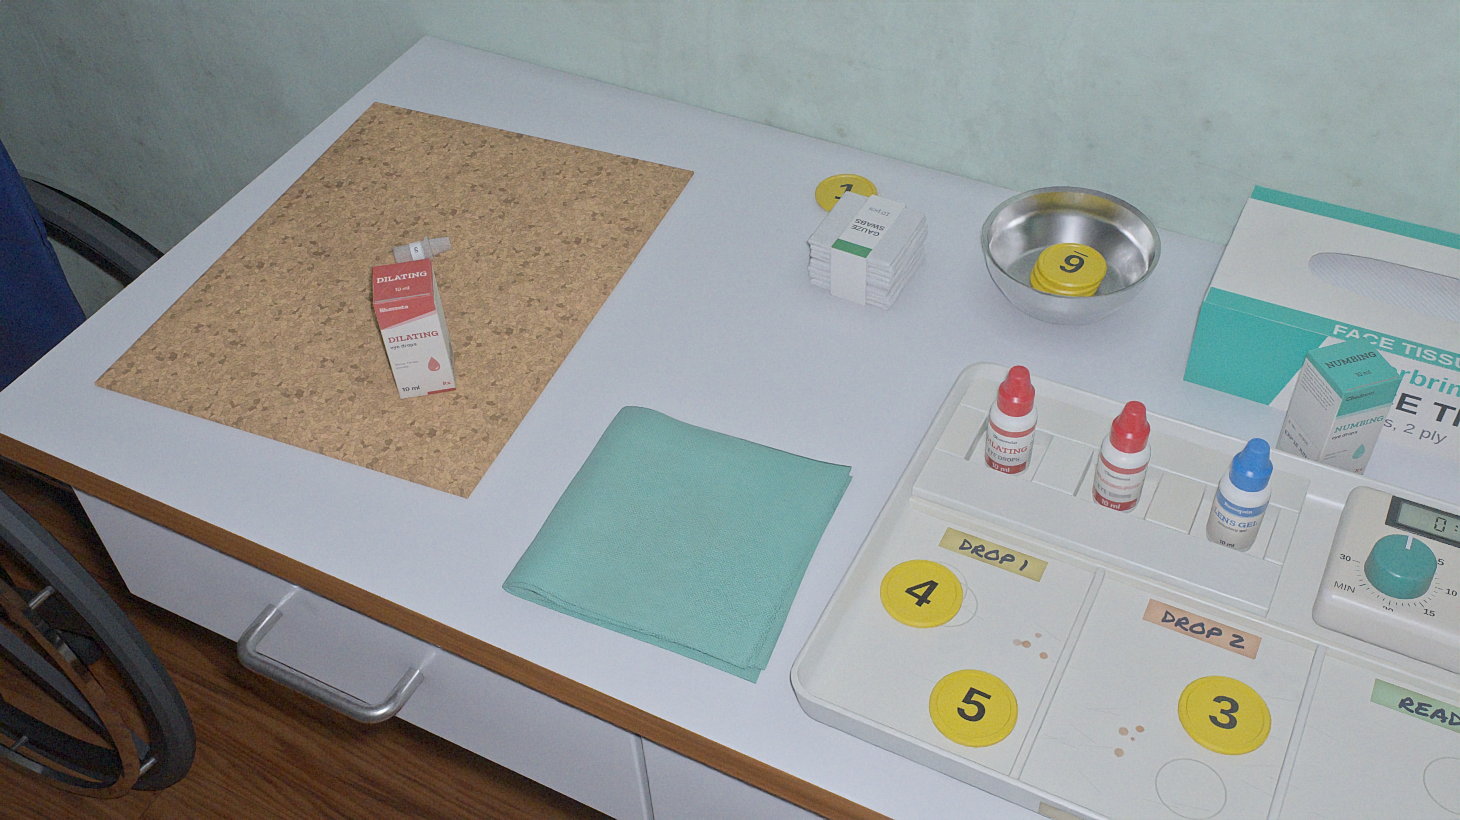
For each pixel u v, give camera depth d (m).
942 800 0.602
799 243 0.857
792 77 0.909
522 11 0.980
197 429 0.771
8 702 1.615
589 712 0.667
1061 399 0.737
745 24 0.899
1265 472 0.645
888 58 0.866
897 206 0.821
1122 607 0.661
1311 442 0.695
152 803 1.519
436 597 0.687
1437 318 0.710
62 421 0.780
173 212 1.359
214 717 1.589
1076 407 0.733
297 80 1.143
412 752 1.548
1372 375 0.667
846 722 0.611
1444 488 0.707
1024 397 0.683
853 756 0.618
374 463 0.745
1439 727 0.612
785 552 0.689
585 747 0.733
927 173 0.899
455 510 0.724
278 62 1.139
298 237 0.877
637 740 0.707
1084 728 0.618
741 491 0.719
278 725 1.579
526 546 0.706
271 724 1.580
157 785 1.416
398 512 0.725
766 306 0.820
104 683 1.627
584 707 0.665
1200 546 0.668
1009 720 0.618
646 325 0.813
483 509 0.724
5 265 1.088
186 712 1.286
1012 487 0.698
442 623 0.677
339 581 0.700
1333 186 0.786
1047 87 0.828
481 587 0.690
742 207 0.884
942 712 0.623
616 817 0.773
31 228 1.052
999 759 0.610
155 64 1.217
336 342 0.810
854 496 0.719
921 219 0.814
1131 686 0.632
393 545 0.710
